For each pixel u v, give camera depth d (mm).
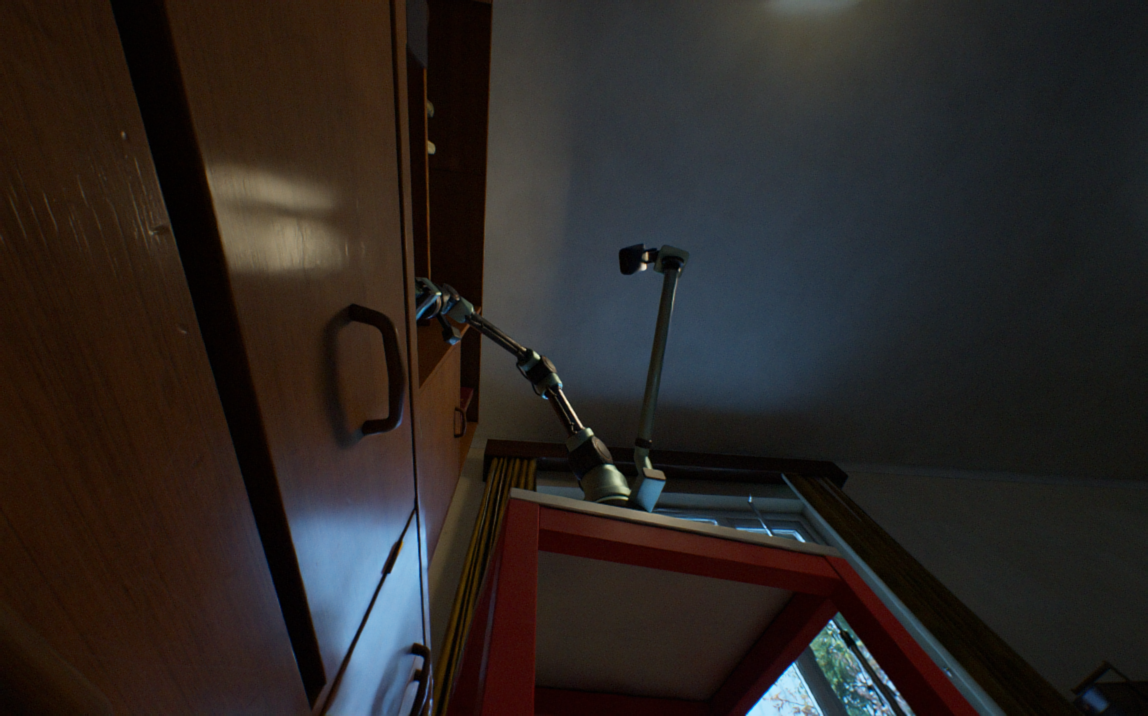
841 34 1749
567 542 348
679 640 477
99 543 117
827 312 2328
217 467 161
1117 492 2998
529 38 1687
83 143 103
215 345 168
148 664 137
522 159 1884
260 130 166
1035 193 2104
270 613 205
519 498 366
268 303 182
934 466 2915
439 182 1252
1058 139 1993
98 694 92
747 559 383
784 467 2363
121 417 120
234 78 150
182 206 144
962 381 2603
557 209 1990
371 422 303
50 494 104
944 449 2851
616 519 384
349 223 250
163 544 139
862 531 1935
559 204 1981
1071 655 1618
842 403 2617
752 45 1747
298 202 197
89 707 88
